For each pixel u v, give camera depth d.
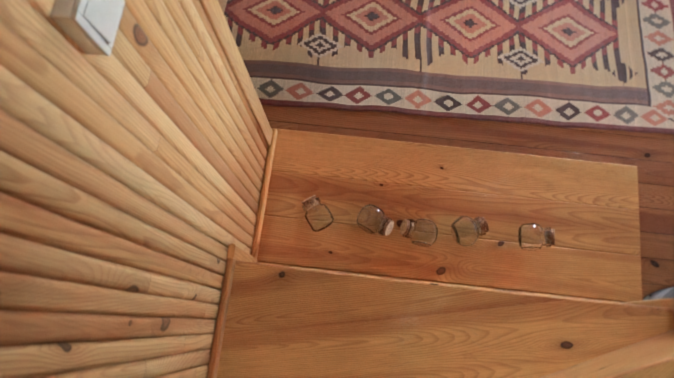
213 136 0.931
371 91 1.745
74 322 0.527
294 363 1.079
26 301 0.445
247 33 1.812
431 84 1.750
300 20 1.824
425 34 1.801
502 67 1.766
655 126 1.699
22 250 0.432
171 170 0.752
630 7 1.829
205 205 0.927
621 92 1.737
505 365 1.073
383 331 1.095
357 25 1.816
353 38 1.802
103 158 0.553
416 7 1.835
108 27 0.481
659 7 1.828
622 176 1.421
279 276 1.129
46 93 0.446
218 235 1.031
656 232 1.608
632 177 1.420
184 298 0.875
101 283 0.579
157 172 0.701
